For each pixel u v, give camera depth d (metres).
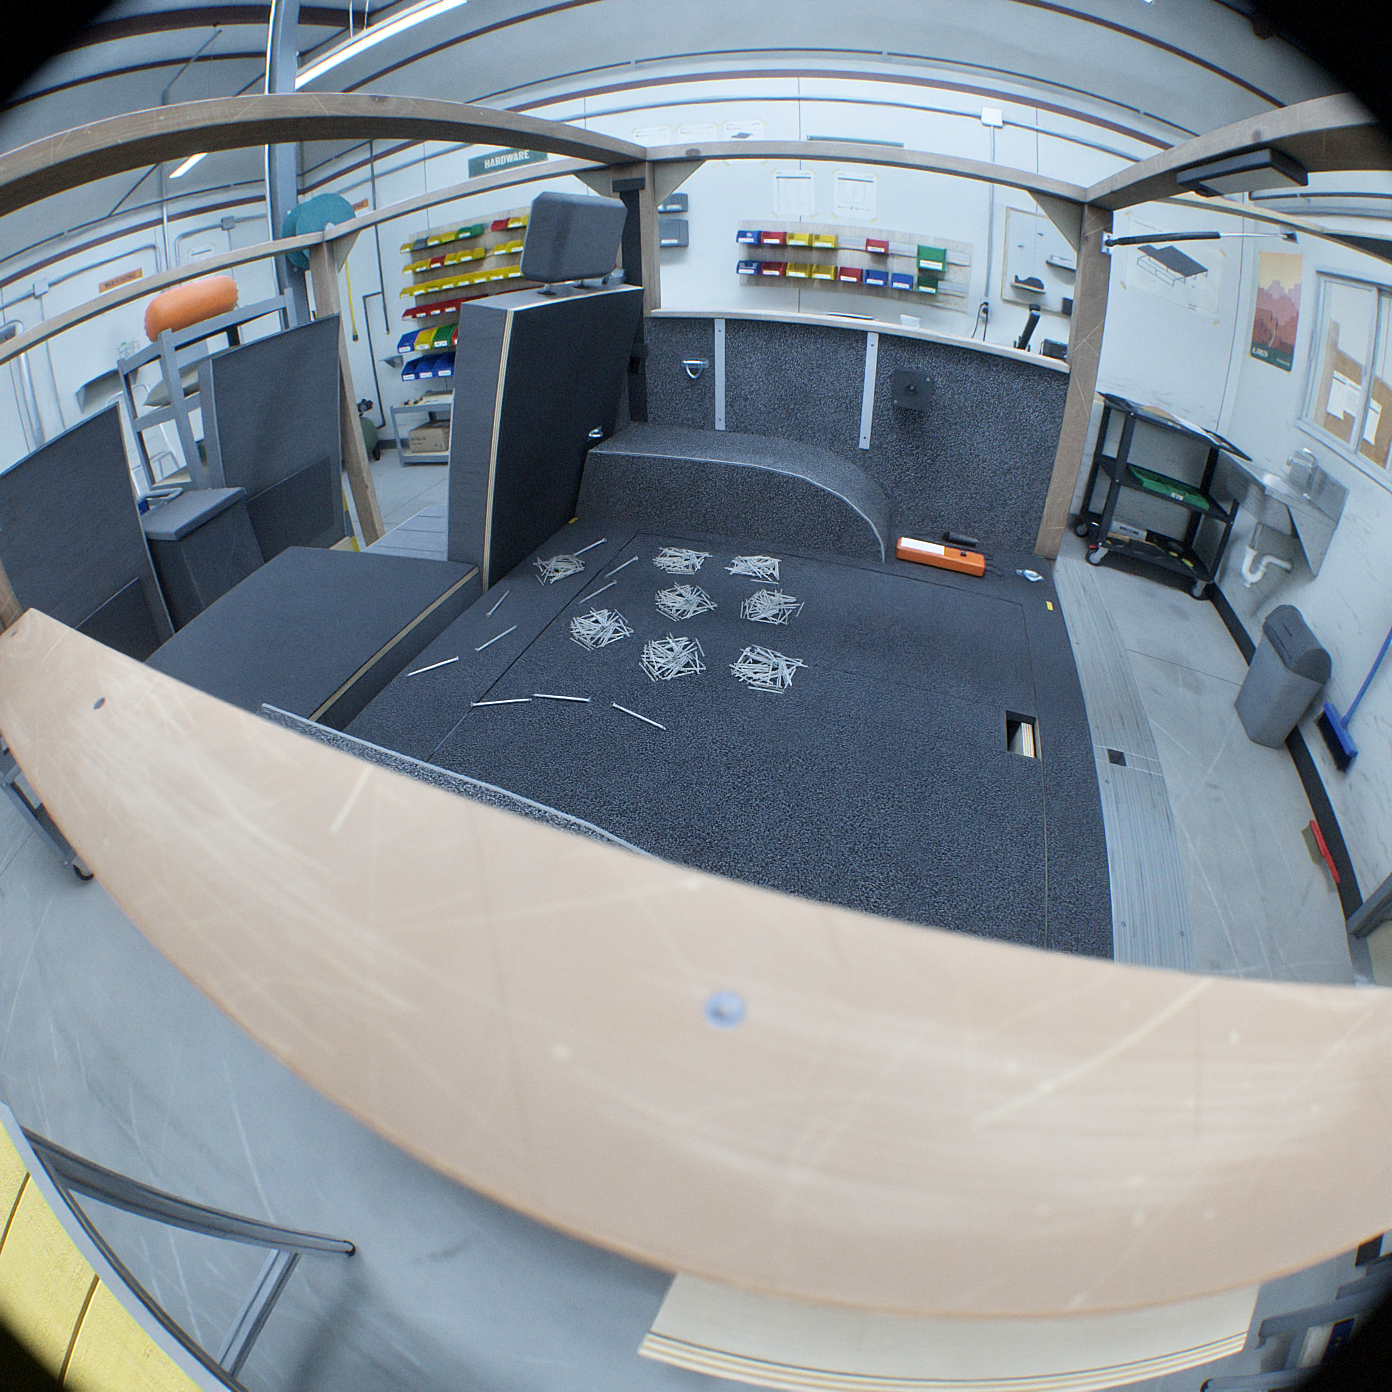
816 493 1.154
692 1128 0.092
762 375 1.232
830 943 0.120
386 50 1.948
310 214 1.406
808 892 0.648
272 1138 0.877
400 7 1.646
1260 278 1.463
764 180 2.367
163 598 1.248
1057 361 0.977
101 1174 0.299
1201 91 0.887
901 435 1.210
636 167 0.967
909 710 0.864
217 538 1.212
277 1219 0.735
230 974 0.108
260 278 2.982
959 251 2.282
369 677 0.935
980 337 2.566
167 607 1.323
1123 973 0.105
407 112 0.427
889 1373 0.123
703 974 0.116
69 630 0.243
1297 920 1.107
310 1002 0.106
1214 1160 0.066
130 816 0.141
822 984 0.113
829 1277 0.069
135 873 0.126
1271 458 1.774
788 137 2.147
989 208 2.063
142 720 0.177
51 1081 0.771
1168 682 1.951
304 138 0.379
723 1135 0.091
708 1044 0.105
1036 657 0.959
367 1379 0.496
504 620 1.060
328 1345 0.536
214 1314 0.494
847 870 0.667
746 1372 0.131
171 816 0.143
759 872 0.670
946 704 0.872
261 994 0.106
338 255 1.303
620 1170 0.086
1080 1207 0.069
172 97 1.250
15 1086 0.695
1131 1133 0.078
